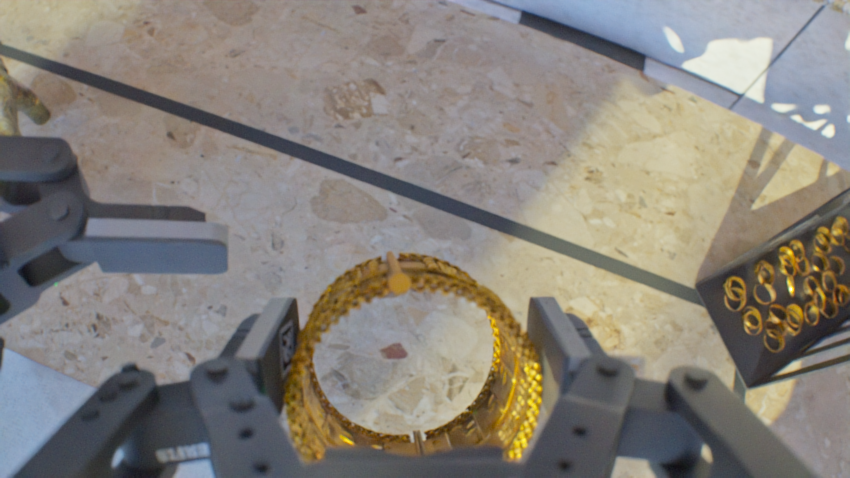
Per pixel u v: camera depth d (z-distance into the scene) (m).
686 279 0.375
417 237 0.361
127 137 0.365
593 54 0.464
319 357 0.317
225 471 0.067
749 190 0.422
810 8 0.400
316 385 0.158
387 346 0.326
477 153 0.397
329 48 0.425
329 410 0.162
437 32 0.448
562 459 0.071
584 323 0.136
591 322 0.350
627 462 0.312
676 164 0.421
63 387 0.283
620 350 0.344
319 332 0.118
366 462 0.079
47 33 0.400
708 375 0.097
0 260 0.103
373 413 0.307
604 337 0.347
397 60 0.428
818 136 0.526
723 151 0.436
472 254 0.361
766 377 0.338
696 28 0.471
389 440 0.163
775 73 0.479
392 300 0.339
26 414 0.272
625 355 0.343
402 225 0.363
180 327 0.312
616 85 0.451
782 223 0.412
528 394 0.131
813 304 0.370
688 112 0.450
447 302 0.343
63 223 0.115
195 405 0.097
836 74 0.447
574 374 0.111
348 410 0.306
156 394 0.096
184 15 0.424
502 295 0.350
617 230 0.385
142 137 0.366
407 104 0.409
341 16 0.443
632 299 0.362
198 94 0.389
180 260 0.134
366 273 0.147
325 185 0.369
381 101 0.407
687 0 0.448
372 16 0.447
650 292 0.366
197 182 0.357
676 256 0.382
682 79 0.535
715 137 0.442
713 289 0.370
